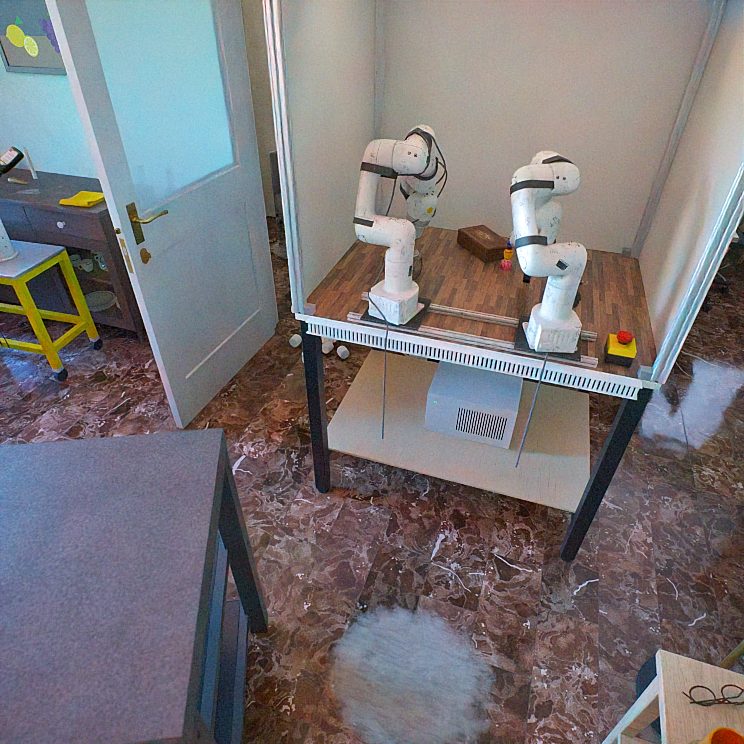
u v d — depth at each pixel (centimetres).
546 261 124.1
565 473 191.5
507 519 203.0
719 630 168.0
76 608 83.0
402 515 204.2
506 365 140.9
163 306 208.2
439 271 180.7
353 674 157.4
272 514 204.1
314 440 193.6
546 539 195.8
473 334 149.5
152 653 77.6
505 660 160.8
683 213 143.9
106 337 301.4
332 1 139.2
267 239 281.0
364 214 138.9
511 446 202.3
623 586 180.6
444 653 162.5
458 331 150.6
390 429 209.4
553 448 201.6
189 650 78.1
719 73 135.6
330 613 172.6
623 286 173.3
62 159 282.0
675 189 157.5
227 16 202.7
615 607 174.5
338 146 164.4
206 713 105.4
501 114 179.0
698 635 166.7
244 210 248.2
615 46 157.2
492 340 143.9
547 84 169.2
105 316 284.5
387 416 215.5
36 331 248.4
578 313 159.2
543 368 134.4
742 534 197.4
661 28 150.9
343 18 148.2
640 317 157.7
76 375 272.9
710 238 110.0
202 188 213.7
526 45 164.6
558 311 134.8
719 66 136.7
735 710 100.9
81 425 242.9
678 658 109.0
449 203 204.0
